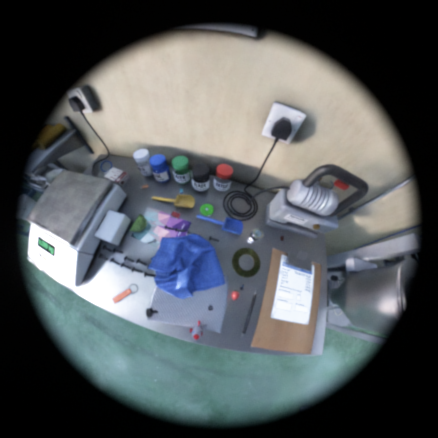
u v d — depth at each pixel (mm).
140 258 359
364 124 209
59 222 264
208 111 309
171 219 421
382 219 449
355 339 1004
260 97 249
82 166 683
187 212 439
